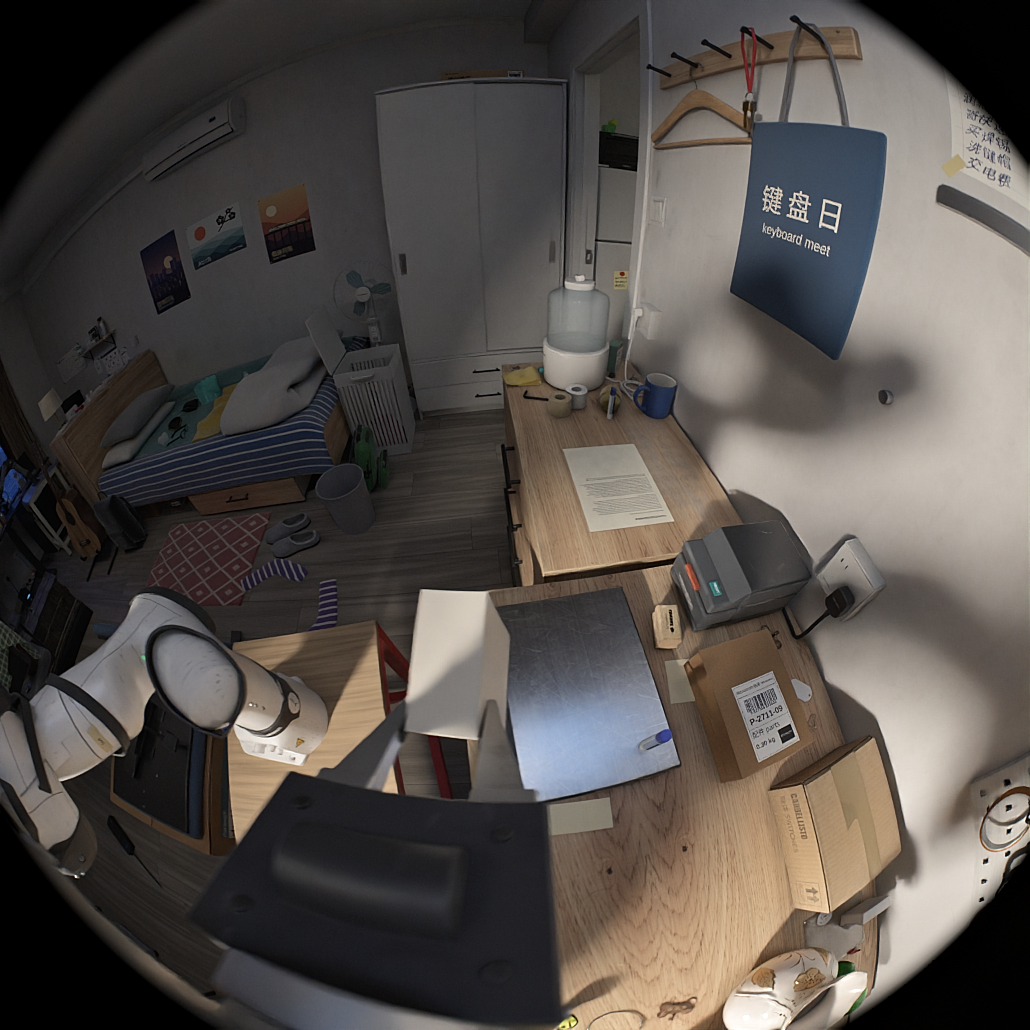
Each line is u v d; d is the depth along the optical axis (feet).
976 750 0.412
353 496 4.993
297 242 5.642
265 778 1.542
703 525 2.196
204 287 5.551
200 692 0.856
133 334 5.436
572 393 2.974
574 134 3.644
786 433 1.752
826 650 1.488
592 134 3.635
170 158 2.498
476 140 3.878
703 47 0.893
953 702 0.629
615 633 1.617
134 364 5.456
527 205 4.852
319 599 4.693
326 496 5.290
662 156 2.070
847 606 1.222
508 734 1.328
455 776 3.265
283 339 7.197
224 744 2.461
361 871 0.173
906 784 0.721
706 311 2.273
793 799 0.937
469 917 0.168
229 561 5.064
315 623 4.434
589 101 3.163
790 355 1.589
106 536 4.719
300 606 4.618
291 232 5.430
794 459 1.717
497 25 2.685
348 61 2.765
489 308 6.184
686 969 0.554
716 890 0.836
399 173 4.051
